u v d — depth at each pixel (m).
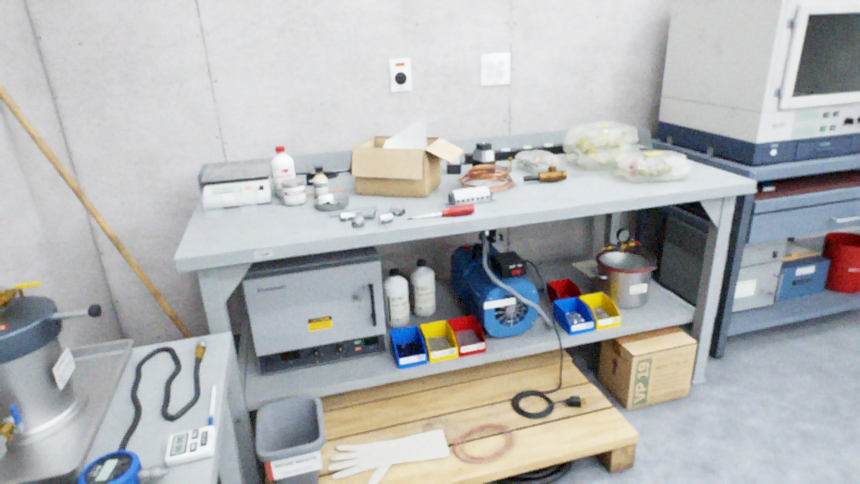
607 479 1.708
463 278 2.078
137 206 2.115
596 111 2.518
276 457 1.371
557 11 2.302
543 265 2.540
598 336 1.983
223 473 1.397
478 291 1.942
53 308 1.025
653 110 2.600
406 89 2.237
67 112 1.940
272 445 1.542
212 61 2.010
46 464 0.954
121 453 0.926
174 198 2.143
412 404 1.866
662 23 2.454
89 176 2.032
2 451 0.934
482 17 2.224
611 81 2.486
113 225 2.116
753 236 2.076
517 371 2.032
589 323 1.973
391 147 1.898
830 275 2.532
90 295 2.002
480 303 1.913
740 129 2.039
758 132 1.965
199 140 2.093
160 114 2.024
